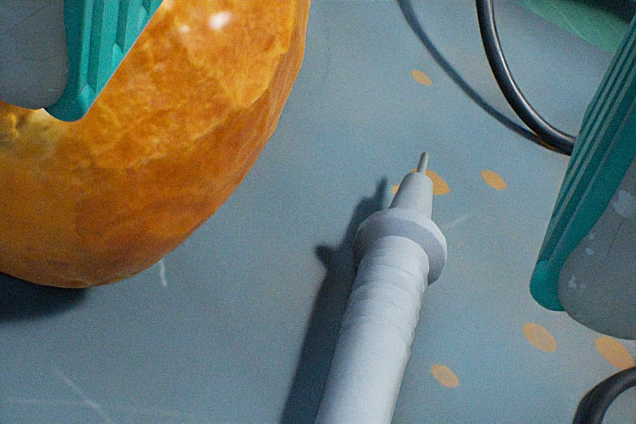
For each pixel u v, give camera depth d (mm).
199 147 226
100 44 122
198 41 220
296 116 319
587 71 406
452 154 341
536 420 290
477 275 313
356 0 367
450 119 351
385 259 278
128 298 255
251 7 227
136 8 129
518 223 335
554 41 408
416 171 328
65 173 218
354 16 361
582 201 115
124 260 231
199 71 221
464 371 289
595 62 413
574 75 400
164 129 221
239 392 253
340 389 250
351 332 262
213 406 248
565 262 119
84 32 119
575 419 297
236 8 225
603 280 117
